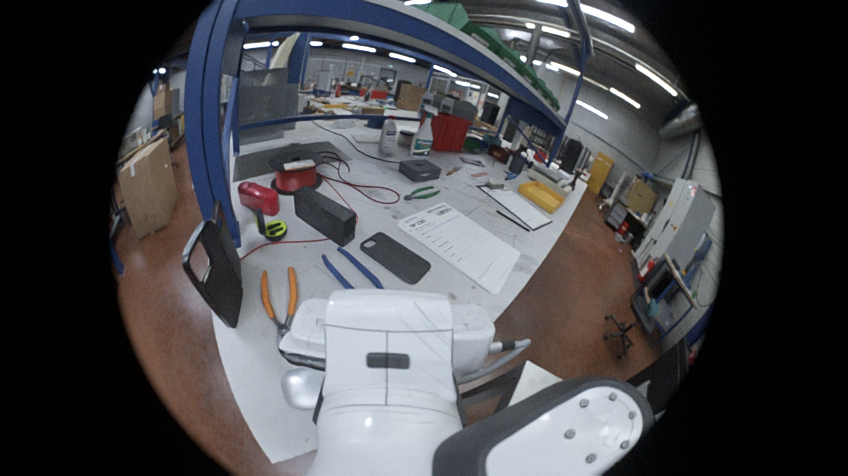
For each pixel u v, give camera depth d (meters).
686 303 0.963
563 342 1.263
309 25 0.497
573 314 1.520
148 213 0.775
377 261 0.437
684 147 1.869
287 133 1.005
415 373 0.091
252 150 0.750
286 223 0.455
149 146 0.685
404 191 0.707
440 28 0.360
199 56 0.102
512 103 1.870
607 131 6.429
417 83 10.520
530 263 0.555
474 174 1.020
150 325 0.408
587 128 7.222
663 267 1.560
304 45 1.063
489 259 0.521
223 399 0.472
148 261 0.689
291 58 1.078
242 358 0.201
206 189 0.260
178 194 1.416
